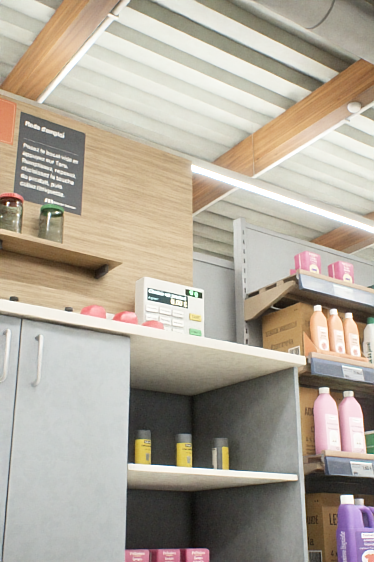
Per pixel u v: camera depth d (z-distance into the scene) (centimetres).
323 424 289.8
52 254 279.1
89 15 462.8
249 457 265.8
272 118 646.5
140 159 327.3
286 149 621.1
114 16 464.6
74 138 309.1
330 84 575.5
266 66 566.2
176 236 326.5
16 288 273.0
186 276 323.1
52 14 504.7
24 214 284.2
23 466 186.3
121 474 201.9
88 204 303.4
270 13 519.2
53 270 284.5
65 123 308.7
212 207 794.6
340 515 271.4
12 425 188.6
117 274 301.7
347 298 318.7
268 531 249.7
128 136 517.3
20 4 495.2
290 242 369.8
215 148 685.4
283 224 849.8
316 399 296.7
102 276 297.1
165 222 325.1
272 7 408.9
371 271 401.7
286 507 244.8
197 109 633.1
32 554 181.1
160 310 289.1
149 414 289.6
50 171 297.1
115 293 298.4
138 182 322.7
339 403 314.4
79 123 313.0
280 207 808.2
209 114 640.6
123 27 529.3
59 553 185.2
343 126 654.3
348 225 833.1
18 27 517.2
